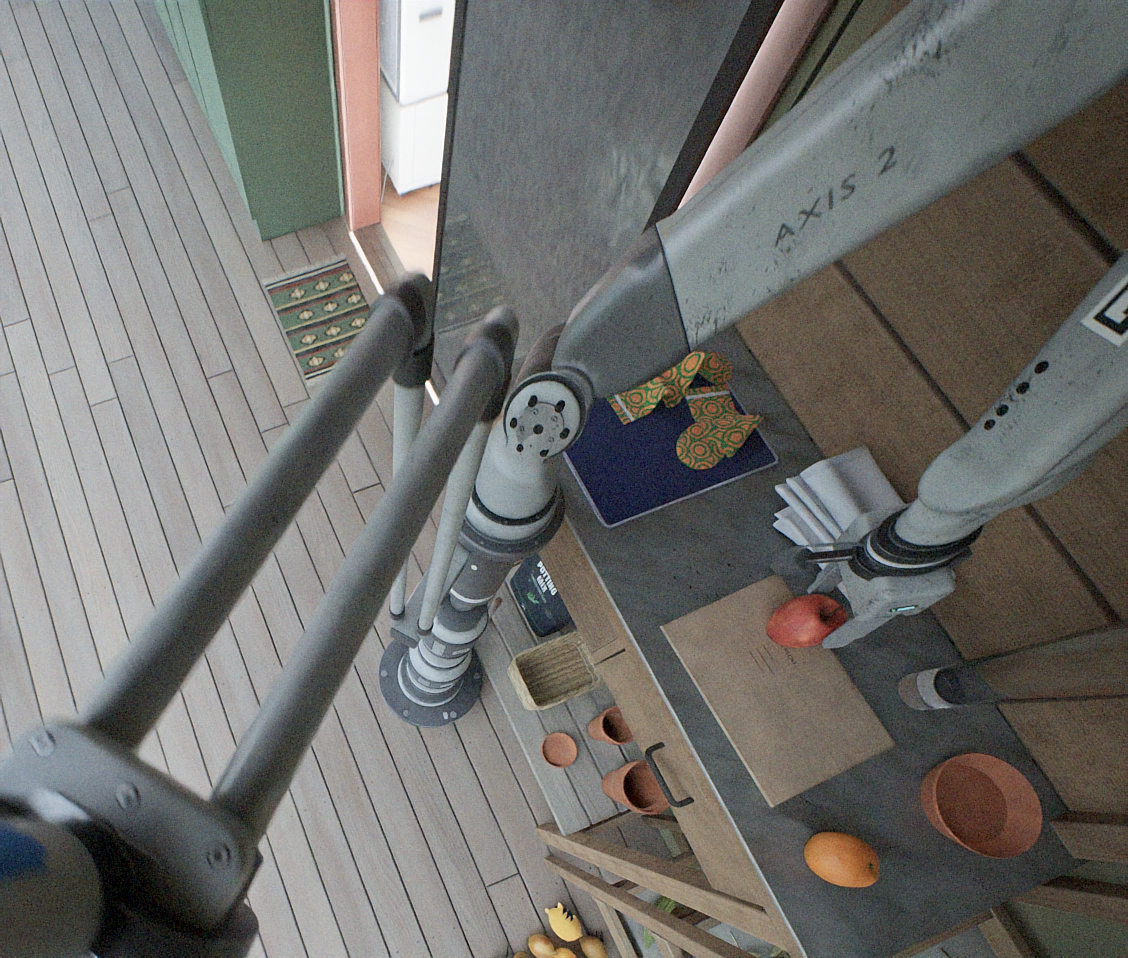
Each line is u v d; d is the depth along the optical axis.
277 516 0.116
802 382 0.562
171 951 0.069
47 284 1.756
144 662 0.094
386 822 1.340
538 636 1.209
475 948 1.269
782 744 0.496
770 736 0.498
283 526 0.120
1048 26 0.146
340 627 0.101
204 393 1.648
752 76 0.503
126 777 0.079
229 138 1.538
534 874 1.307
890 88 0.167
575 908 1.304
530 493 0.418
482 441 0.198
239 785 0.087
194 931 0.073
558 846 1.177
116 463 1.594
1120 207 0.335
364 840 1.331
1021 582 0.453
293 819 1.345
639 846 1.319
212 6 1.240
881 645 0.522
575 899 1.293
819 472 0.491
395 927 1.282
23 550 1.530
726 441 0.557
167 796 0.078
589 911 1.286
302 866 1.318
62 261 1.778
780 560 0.410
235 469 1.584
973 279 0.410
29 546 1.533
